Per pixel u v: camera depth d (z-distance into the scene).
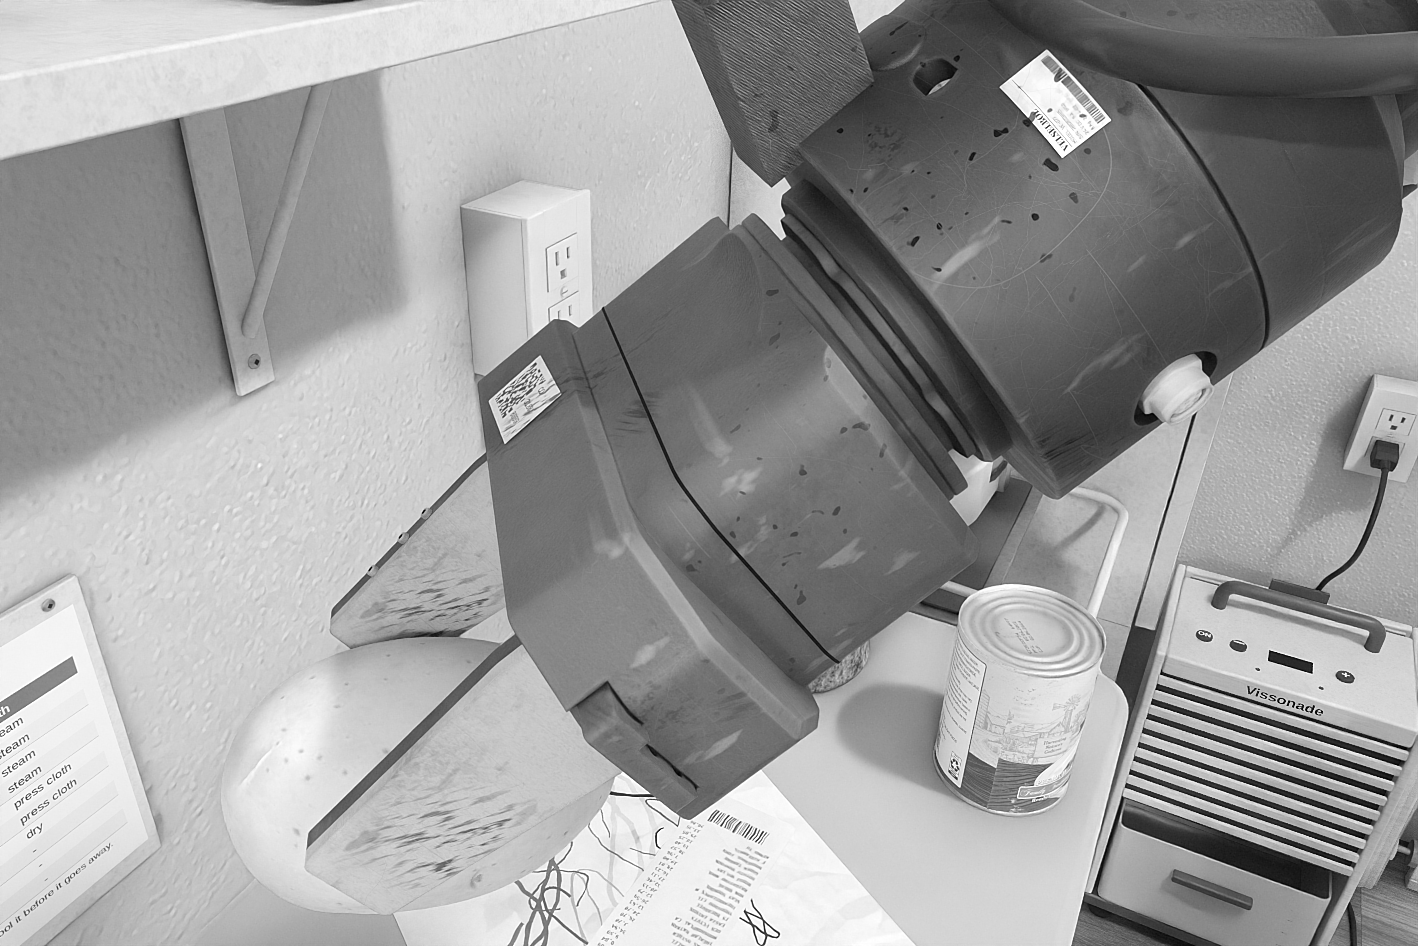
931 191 0.165
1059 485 0.188
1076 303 0.165
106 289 0.477
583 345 0.226
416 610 0.252
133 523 0.520
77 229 0.458
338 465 0.637
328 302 0.596
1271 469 1.504
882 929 0.548
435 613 0.253
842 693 0.694
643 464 0.178
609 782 0.239
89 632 0.508
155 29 0.302
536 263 0.675
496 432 0.217
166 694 0.566
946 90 0.168
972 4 0.173
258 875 0.213
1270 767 1.397
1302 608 1.422
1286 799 1.408
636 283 0.231
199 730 0.593
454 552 0.247
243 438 0.567
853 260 0.180
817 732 0.664
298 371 0.590
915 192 0.166
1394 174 0.166
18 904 0.512
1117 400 0.176
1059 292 0.164
